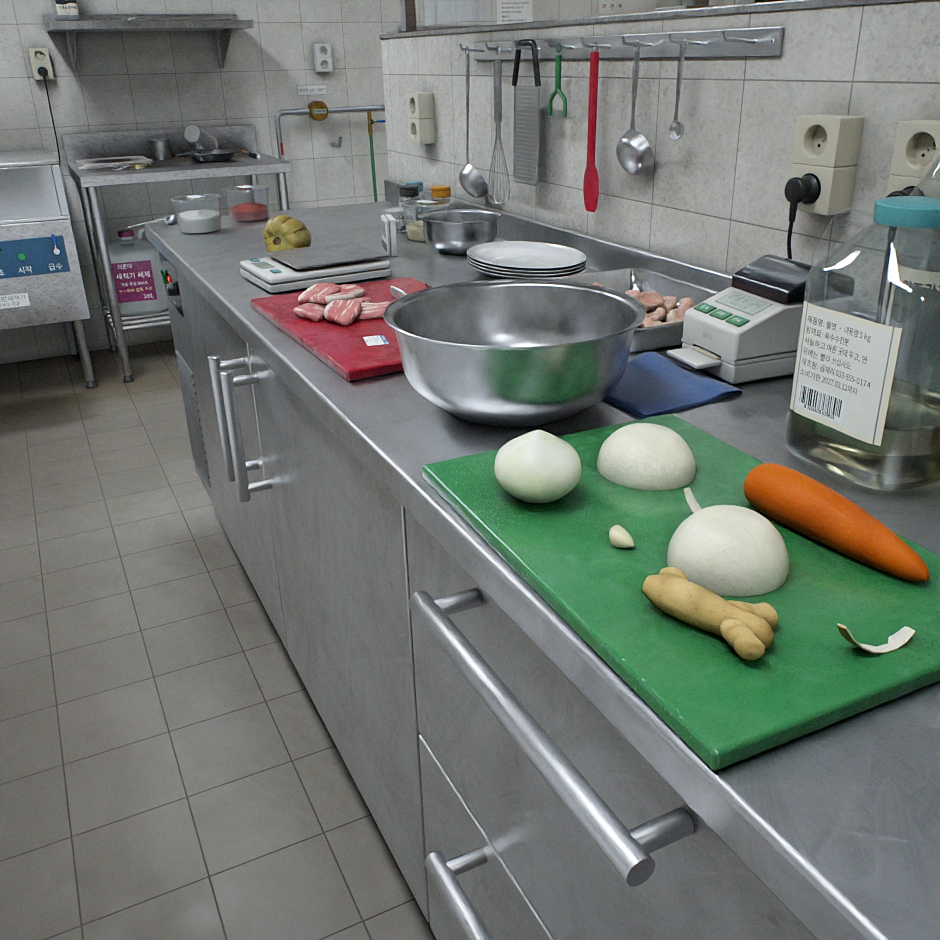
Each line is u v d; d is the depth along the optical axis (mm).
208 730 1822
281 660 2030
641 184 1566
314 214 2416
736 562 649
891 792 500
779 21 1225
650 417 978
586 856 727
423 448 954
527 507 789
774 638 606
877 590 657
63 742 1799
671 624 623
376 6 4265
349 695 1385
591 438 928
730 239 1397
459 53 2064
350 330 1317
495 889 949
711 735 522
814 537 716
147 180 3545
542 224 1858
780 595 654
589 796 585
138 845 1558
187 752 1765
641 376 1134
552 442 775
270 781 1690
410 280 1605
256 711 1872
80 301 3596
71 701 1915
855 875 450
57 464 3055
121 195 4068
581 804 583
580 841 731
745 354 1093
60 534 2598
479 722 888
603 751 662
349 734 1443
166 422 3392
